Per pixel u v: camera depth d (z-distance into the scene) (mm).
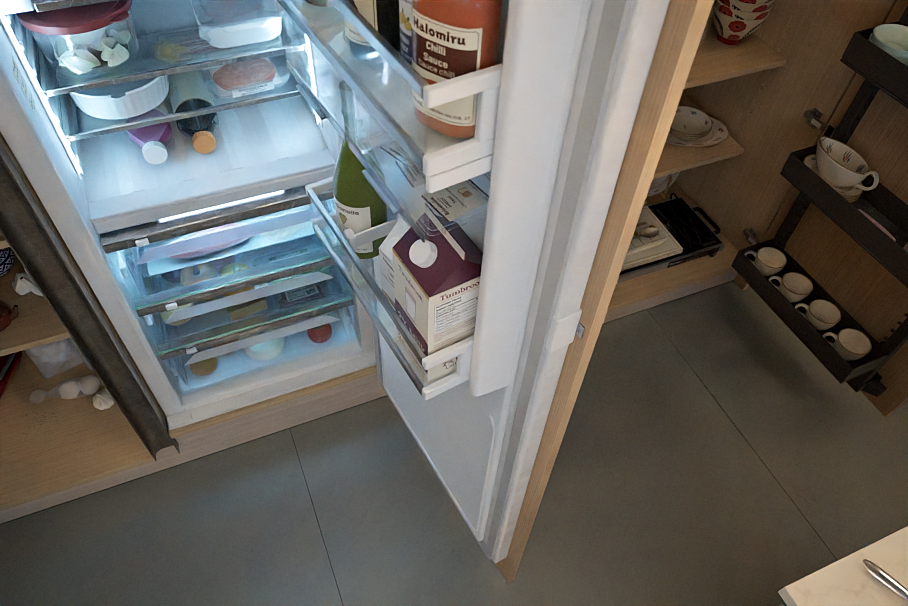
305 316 1620
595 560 1707
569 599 1645
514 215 695
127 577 1644
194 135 1310
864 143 1694
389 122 656
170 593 1624
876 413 2008
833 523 1789
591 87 568
